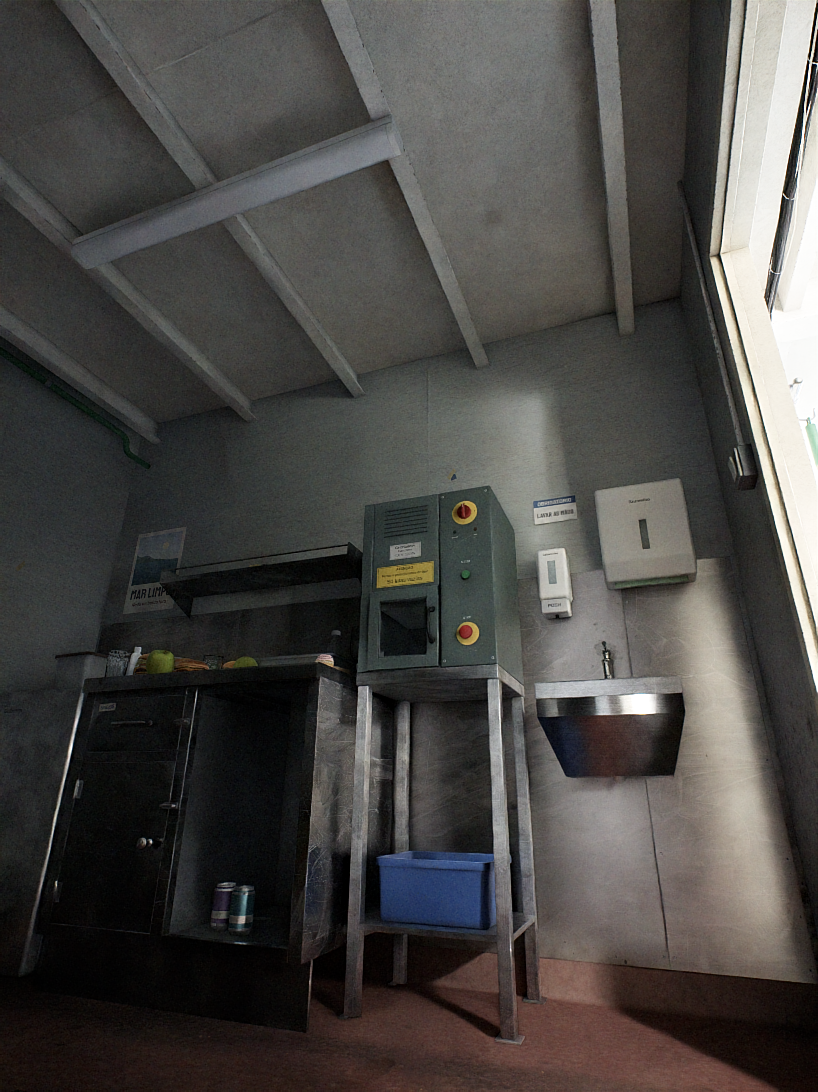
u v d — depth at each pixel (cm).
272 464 296.7
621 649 206.5
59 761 200.9
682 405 231.9
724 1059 137.0
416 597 195.2
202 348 282.8
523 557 232.0
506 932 153.8
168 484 317.9
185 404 323.3
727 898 171.5
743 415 163.5
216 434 319.1
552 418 250.1
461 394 271.4
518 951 184.7
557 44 167.7
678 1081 125.8
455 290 230.9
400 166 186.0
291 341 277.8
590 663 208.4
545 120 186.4
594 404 245.6
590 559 222.4
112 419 322.4
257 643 260.4
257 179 184.4
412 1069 129.9
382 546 208.8
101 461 311.8
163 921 167.9
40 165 201.6
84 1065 129.8
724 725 187.4
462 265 237.3
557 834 192.7
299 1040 144.7
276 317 264.1
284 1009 152.9
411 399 280.6
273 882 216.3
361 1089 120.6
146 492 321.8
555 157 197.1
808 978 159.3
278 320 265.7
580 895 184.3
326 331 271.2
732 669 192.3
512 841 196.5
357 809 178.9
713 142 154.5
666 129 188.5
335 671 187.6
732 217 161.2
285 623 259.1
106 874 179.6
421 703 224.6
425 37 166.5
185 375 301.1
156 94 179.9
